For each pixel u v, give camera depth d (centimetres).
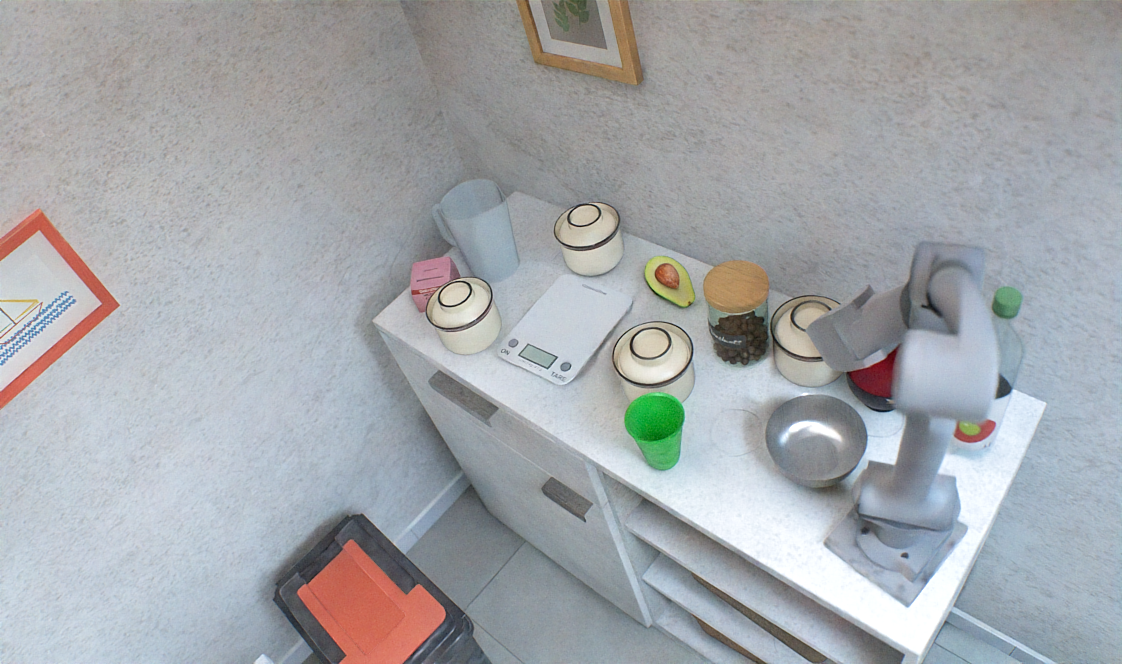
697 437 111.6
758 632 136.8
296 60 133.3
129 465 136.9
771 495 102.1
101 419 129.4
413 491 203.2
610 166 135.5
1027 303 91.1
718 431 111.3
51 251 111.6
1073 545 113.9
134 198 120.4
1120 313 81.6
